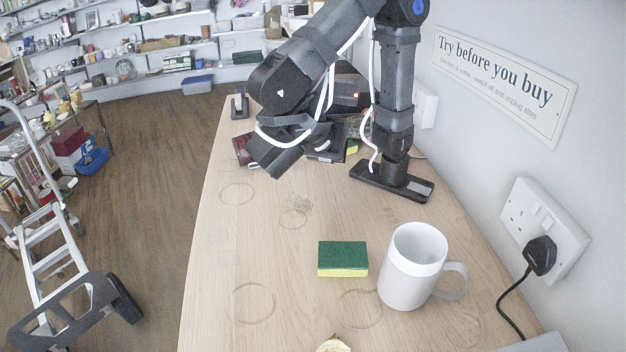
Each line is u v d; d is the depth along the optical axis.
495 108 0.451
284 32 2.722
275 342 0.366
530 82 0.353
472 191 0.548
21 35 2.655
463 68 0.518
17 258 1.294
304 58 0.361
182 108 3.115
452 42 0.536
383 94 0.521
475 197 0.539
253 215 0.574
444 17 0.549
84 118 3.129
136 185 1.966
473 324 0.369
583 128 0.275
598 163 0.257
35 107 3.314
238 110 0.935
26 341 0.628
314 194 0.625
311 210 0.585
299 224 0.554
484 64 0.453
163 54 3.396
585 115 0.269
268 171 0.426
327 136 0.473
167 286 1.302
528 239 0.357
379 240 0.518
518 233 0.379
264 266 0.475
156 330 1.102
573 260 0.285
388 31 0.432
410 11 0.389
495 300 0.397
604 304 0.239
